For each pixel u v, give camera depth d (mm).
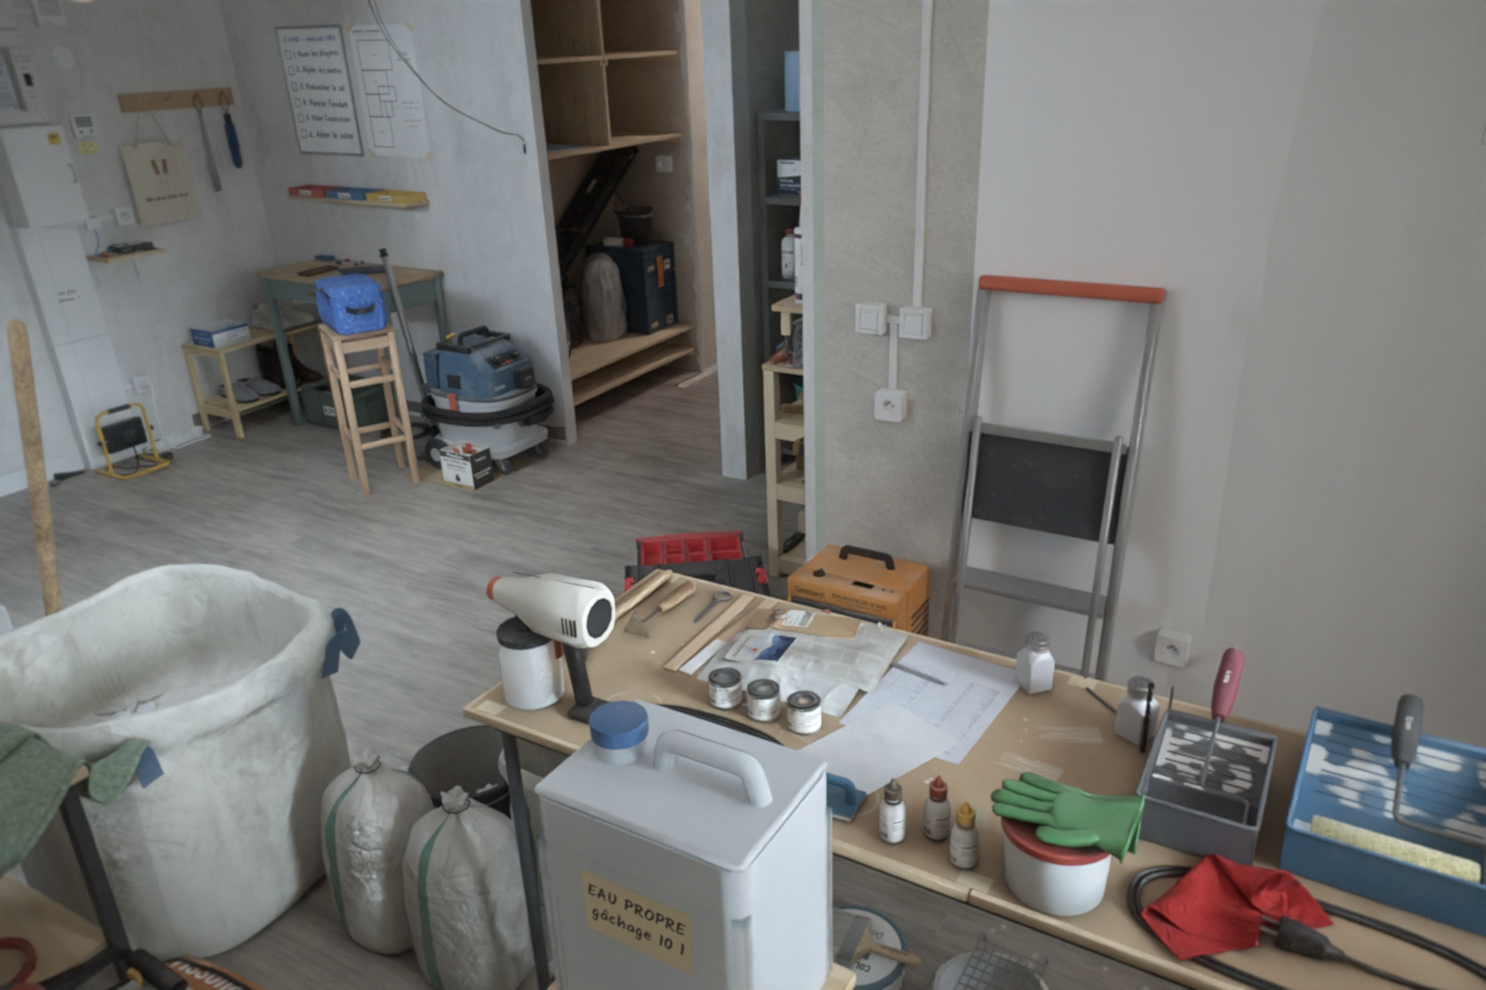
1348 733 1619
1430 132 2219
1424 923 1359
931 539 3159
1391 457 2469
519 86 4665
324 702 2502
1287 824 1422
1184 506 2747
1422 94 2203
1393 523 2518
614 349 5843
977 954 2106
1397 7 2174
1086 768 1648
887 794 1483
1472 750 1553
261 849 2389
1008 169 2662
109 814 2175
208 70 5411
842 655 1931
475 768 2797
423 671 3463
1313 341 2462
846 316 3034
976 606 3165
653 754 1037
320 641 2417
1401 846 1387
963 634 3224
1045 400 2829
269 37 5313
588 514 4538
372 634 3689
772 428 3732
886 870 1484
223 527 4545
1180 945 1324
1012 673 1890
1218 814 1530
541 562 4142
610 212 6234
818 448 3244
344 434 4883
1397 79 2214
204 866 2290
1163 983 2267
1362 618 2630
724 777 1002
